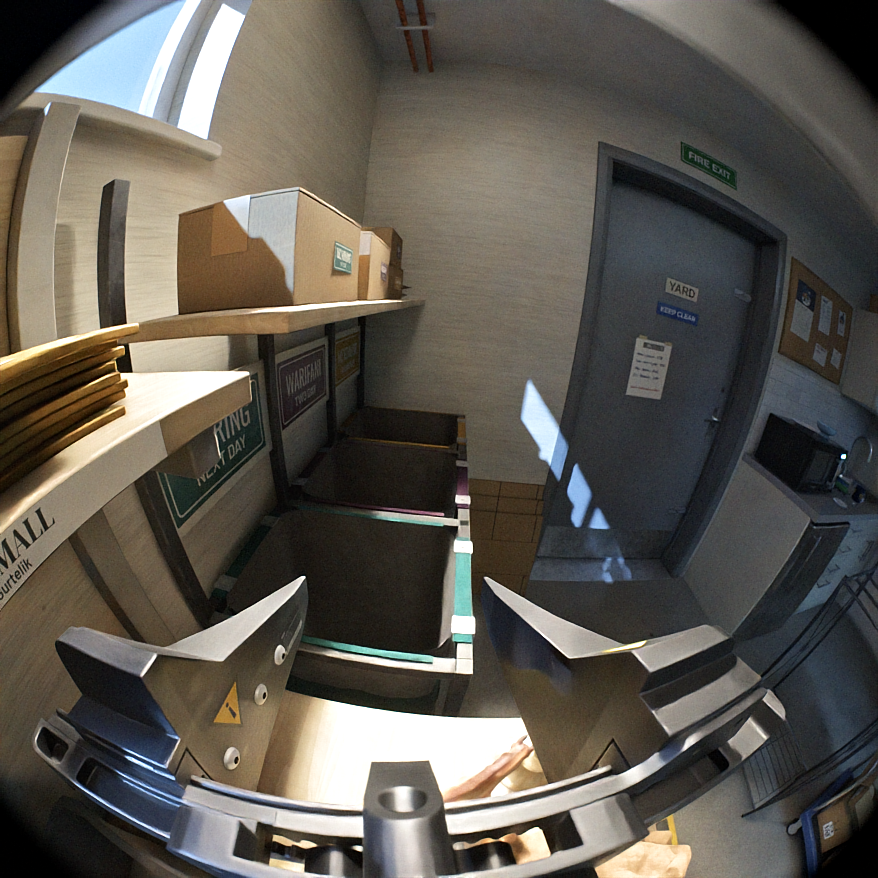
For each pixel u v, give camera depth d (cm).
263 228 25.2
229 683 5.5
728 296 117.4
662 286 121.3
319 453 94.5
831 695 64.9
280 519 66.6
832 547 89.6
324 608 84.0
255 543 58.5
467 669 41.3
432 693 54.6
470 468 149.8
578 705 5.9
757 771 54.4
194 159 26.8
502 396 134.5
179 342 37.0
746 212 83.6
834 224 65.3
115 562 22.7
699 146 75.3
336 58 45.4
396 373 132.7
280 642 8.3
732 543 137.2
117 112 10.2
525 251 108.8
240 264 26.8
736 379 132.8
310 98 45.7
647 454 158.5
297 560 74.2
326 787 25.2
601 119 79.2
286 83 35.5
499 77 74.8
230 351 50.0
